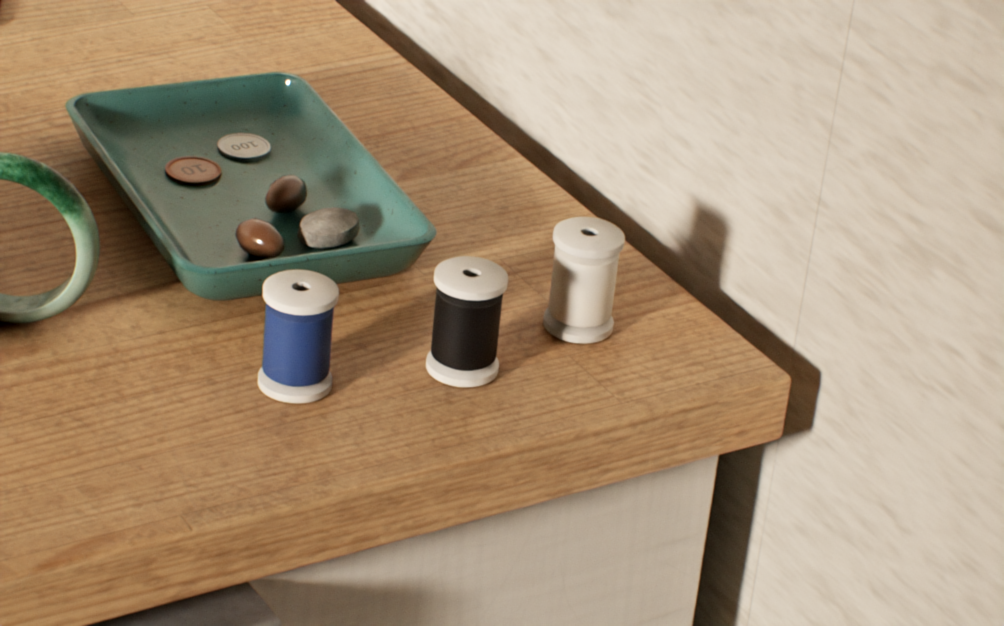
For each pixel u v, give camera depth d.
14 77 1.268
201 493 1.000
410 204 1.154
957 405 1.058
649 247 1.217
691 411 1.087
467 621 1.111
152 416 1.040
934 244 1.051
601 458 1.073
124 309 1.104
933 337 1.063
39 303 1.080
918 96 1.042
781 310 1.143
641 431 1.077
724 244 1.168
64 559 0.959
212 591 1.028
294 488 1.008
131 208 1.153
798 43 1.098
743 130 1.141
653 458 1.088
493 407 1.068
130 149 1.206
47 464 1.007
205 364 1.075
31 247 1.138
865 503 1.120
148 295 1.115
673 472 1.133
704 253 1.182
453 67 1.331
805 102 1.102
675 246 1.200
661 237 1.207
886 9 1.048
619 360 1.106
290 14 1.354
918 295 1.065
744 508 1.194
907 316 1.073
